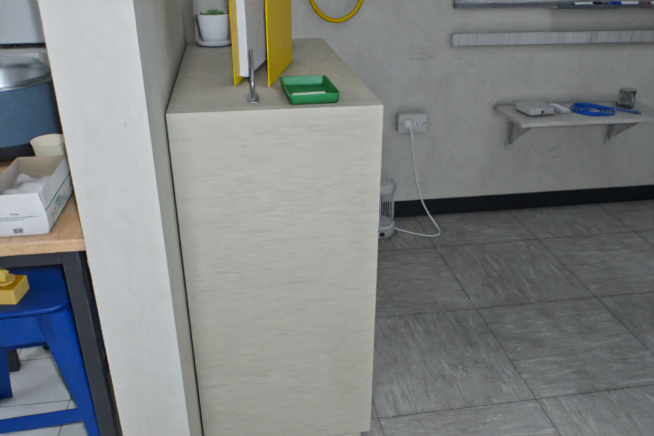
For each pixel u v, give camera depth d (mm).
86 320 1085
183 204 1155
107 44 825
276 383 1378
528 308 2079
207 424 1397
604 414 1624
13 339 1265
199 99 1168
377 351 1866
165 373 1074
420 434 1559
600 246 2486
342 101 1157
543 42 2464
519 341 1912
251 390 1375
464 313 2051
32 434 1553
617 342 1908
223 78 1331
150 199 930
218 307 1266
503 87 2548
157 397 1093
